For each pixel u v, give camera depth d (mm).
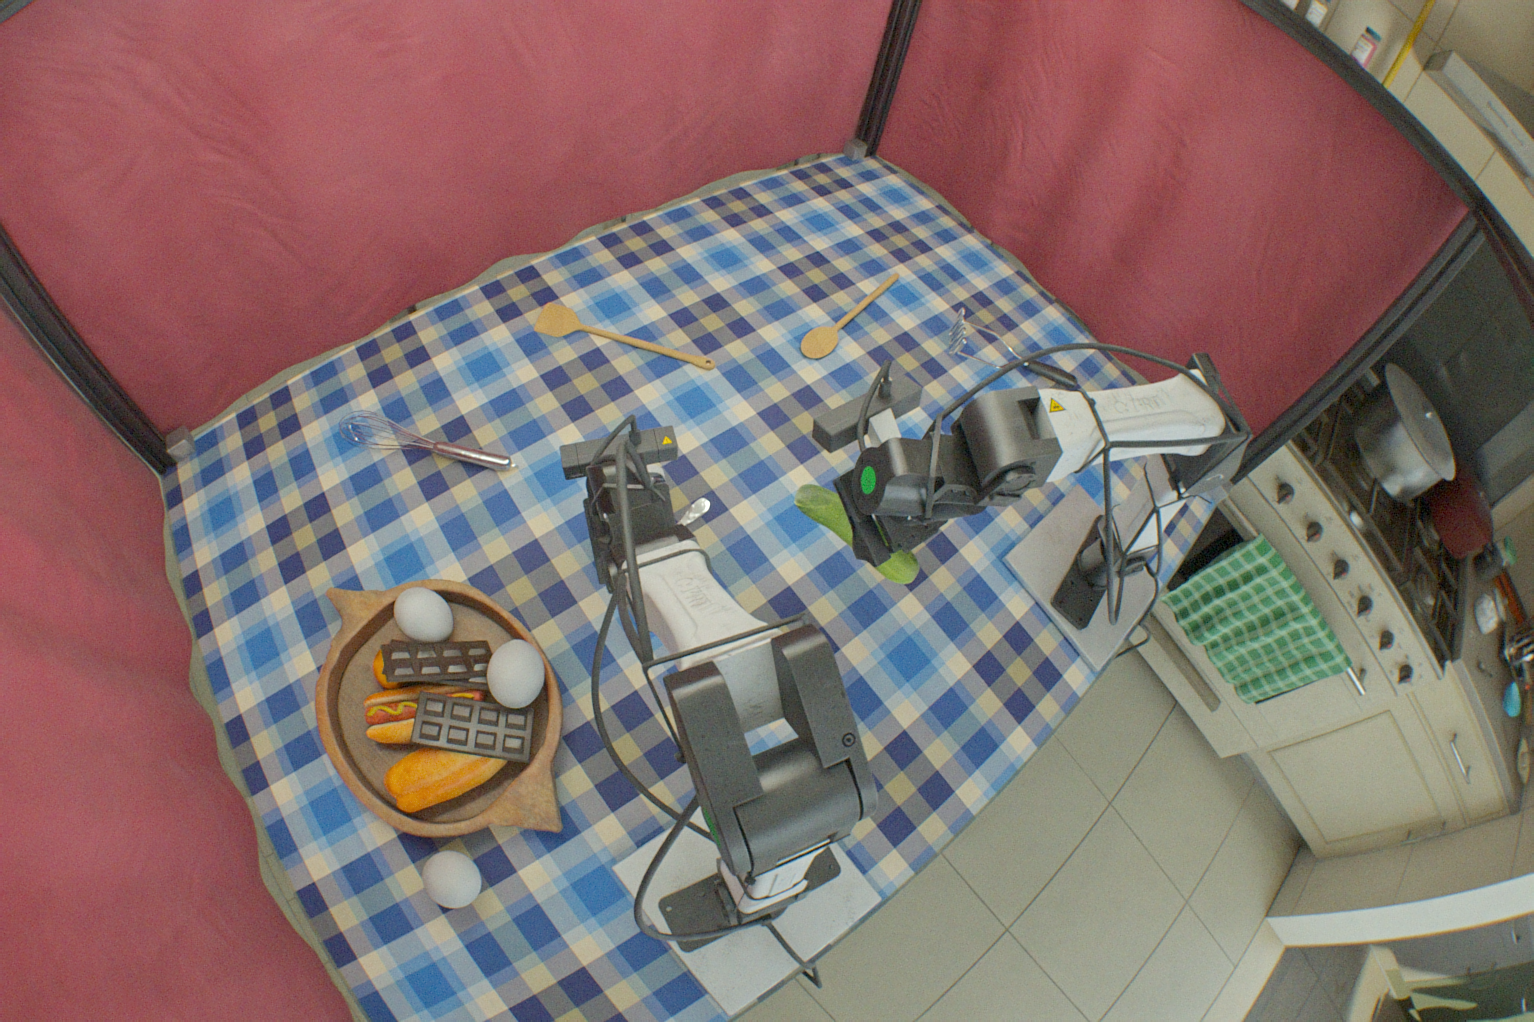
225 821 524
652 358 980
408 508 816
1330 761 1058
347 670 690
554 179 968
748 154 1229
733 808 316
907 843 662
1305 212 651
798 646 336
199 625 691
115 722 431
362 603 701
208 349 772
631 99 942
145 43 408
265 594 729
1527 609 699
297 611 725
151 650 582
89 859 290
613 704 721
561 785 667
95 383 603
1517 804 465
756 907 465
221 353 796
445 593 734
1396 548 834
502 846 623
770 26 973
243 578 734
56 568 429
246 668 676
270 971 417
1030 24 880
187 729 565
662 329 1012
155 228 583
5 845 203
